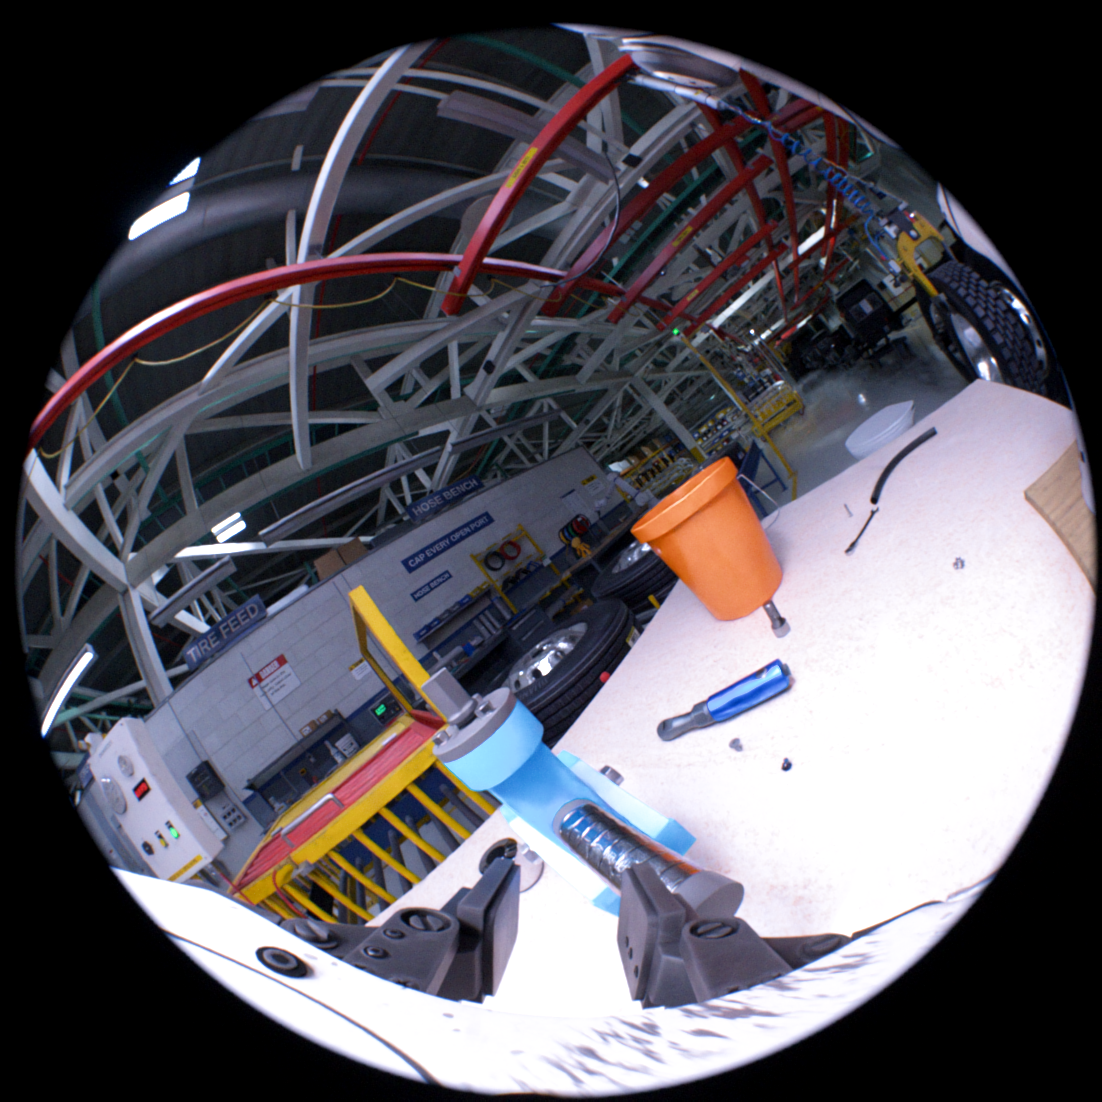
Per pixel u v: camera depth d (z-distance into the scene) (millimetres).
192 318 738
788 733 297
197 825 276
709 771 340
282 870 391
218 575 2198
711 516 554
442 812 728
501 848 347
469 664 3113
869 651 283
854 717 235
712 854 223
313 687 2788
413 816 1481
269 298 1133
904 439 521
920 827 77
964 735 94
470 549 4433
